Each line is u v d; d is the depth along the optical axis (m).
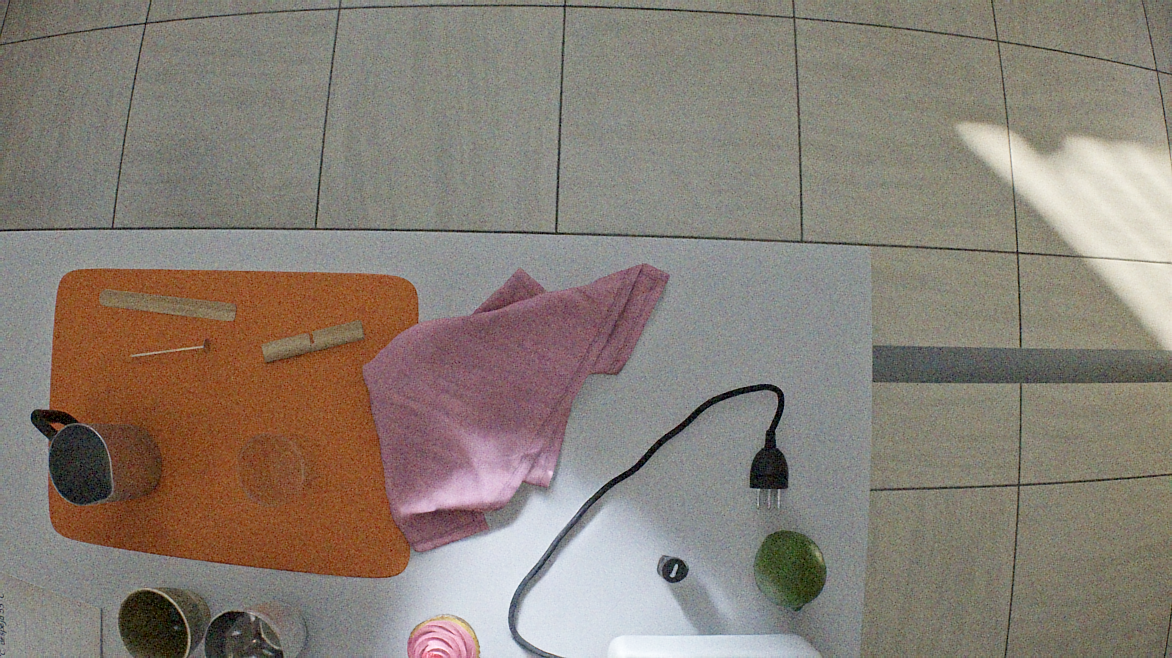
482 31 1.658
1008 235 1.613
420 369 0.782
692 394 0.799
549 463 0.788
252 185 1.621
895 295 1.598
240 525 0.782
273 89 1.644
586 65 1.650
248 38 1.658
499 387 0.786
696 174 1.624
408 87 1.644
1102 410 1.572
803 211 1.617
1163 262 1.610
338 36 1.657
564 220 1.614
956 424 1.570
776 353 0.804
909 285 1.601
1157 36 1.673
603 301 0.798
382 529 0.782
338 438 0.792
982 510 1.550
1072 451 1.562
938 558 1.540
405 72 1.648
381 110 1.639
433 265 0.813
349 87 1.644
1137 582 1.528
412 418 0.779
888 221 1.615
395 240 0.816
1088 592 1.527
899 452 1.564
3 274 0.811
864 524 0.785
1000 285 1.602
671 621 0.775
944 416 1.571
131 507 0.782
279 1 1.668
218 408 0.795
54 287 0.810
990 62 1.657
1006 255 1.609
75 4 1.674
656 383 0.800
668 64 1.650
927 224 1.615
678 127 1.635
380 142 1.631
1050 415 1.571
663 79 1.646
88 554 0.777
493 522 0.785
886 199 1.620
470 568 0.780
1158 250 1.612
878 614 1.528
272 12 1.666
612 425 0.796
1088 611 1.522
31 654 0.758
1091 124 1.644
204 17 1.666
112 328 0.803
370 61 1.651
